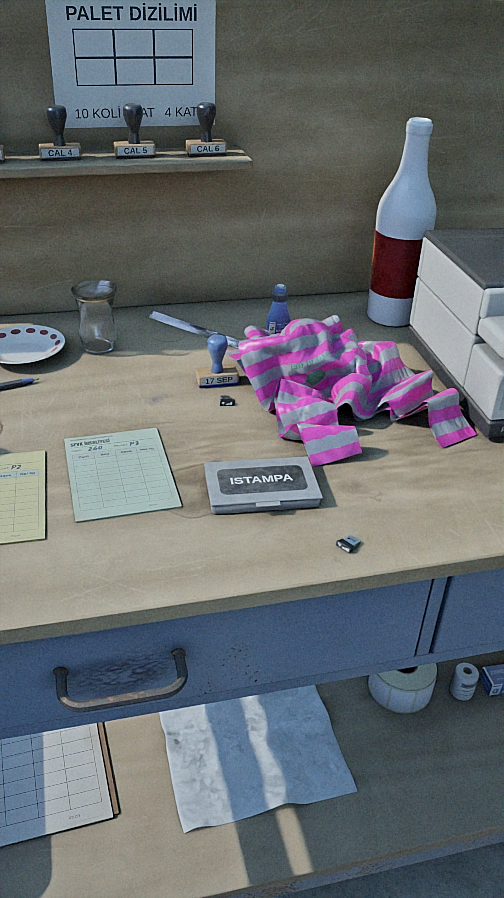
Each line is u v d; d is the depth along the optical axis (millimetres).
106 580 669
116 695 672
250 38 975
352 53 1014
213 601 659
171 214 1082
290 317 1136
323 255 1173
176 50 963
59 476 792
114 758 1185
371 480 804
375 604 749
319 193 1115
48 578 669
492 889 1226
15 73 935
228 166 978
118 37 939
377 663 805
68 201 1038
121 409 906
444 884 1231
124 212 1065
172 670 734
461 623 800
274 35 980
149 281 1131
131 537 717
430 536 732
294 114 1043
